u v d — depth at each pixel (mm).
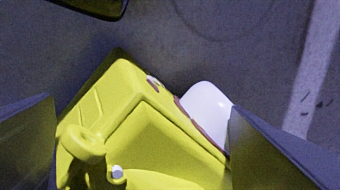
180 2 126
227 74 155
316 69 176
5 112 76
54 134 104
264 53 156
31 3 106
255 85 166
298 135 205
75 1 92
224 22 138
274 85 171
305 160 66
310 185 59
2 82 118
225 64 151
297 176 64
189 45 138
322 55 171
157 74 141
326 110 201
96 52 125
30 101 88
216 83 156
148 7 122
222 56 148
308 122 201
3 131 72
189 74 147
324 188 56
